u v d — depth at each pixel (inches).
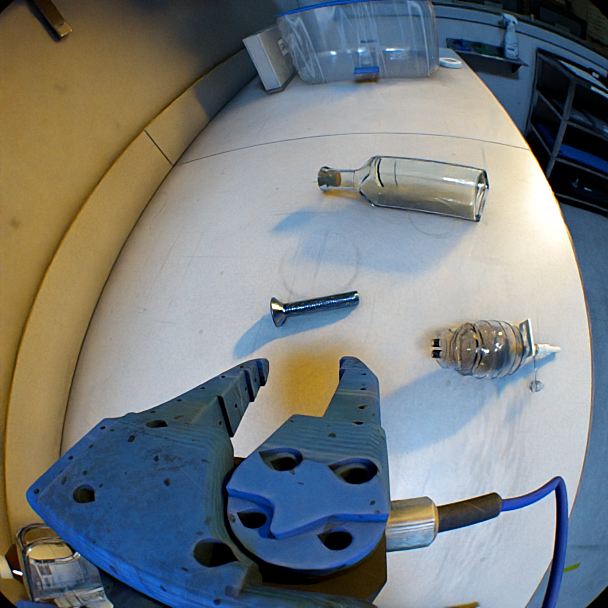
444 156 9.63
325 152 11.76
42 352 9.12
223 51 18.08
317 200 10.42
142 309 10.99
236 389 3.38
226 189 12.74
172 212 13.57
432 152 9.92
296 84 17.73
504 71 28.26
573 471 3.56
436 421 5.99
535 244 6.84
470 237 7.79
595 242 33.12
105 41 7.53
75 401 10.26
